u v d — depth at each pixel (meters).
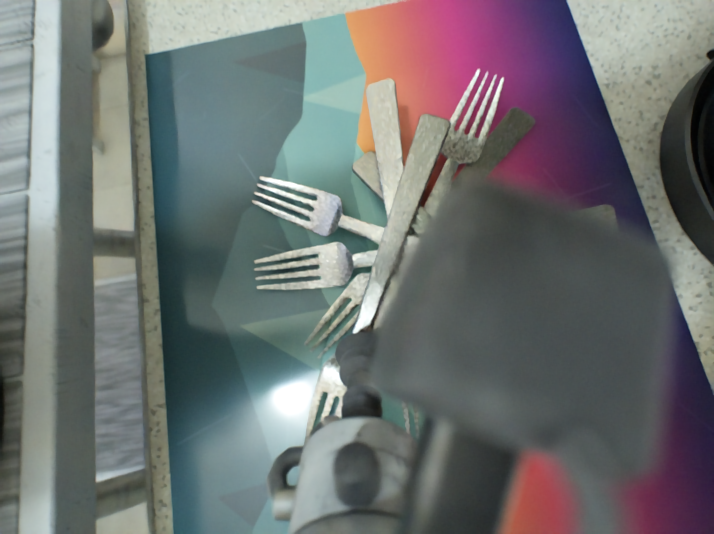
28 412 0.164
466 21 0.263
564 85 0.247
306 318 0.226
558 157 0.237
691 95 0.218
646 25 0.254
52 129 0.194
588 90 0.245
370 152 0.228
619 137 0.238
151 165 0.257
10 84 0.200
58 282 0.178
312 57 0.265
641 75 0.246
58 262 0.180
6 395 0.164
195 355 0.225
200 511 0.207
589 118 0.241
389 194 0.214
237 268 0.235
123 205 1.263
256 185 0.247
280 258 0.228
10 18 0.210
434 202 0.224
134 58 0.277
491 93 0.249
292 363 0.220
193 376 0.223
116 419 0.973
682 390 0.204
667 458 0.197
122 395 0.985
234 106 0.260
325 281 0.227
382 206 0.238
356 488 0.091
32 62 0.204
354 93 0.256
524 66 0.252
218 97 0.263
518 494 0.198
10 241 0.180
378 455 0.108
